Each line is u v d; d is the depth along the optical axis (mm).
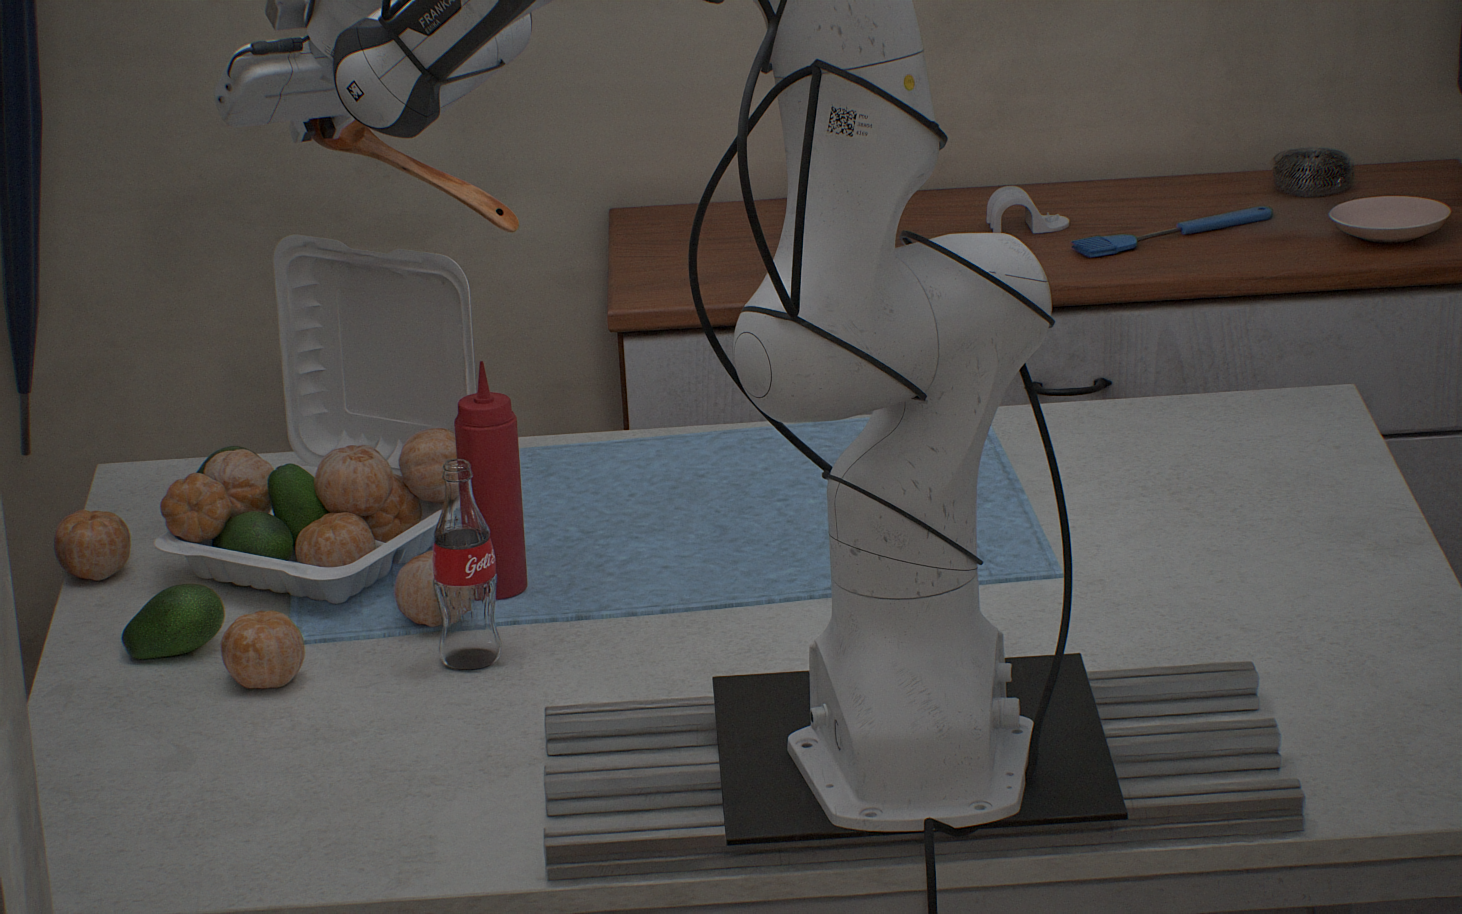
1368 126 4337
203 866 3101
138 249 4353
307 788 3219
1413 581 3484
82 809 3206
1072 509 3676
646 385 4069
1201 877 3065
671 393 4073
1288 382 4084
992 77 4308
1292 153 4277
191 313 4380
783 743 3163
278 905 3034
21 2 4185
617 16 4275
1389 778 3133
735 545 3628
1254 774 3152
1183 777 3154
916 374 2990
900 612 3055
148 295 4372
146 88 4290
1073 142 4336
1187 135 4336
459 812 3165
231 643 3381
